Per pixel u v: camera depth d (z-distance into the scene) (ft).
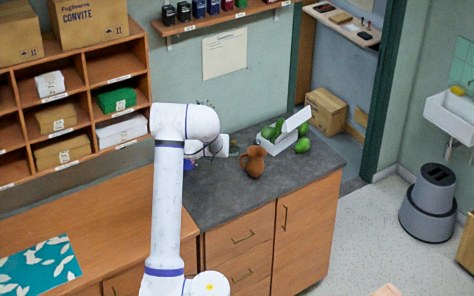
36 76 7.238
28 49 6.788
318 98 15.869
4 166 7.731
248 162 9.182
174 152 6.495
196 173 9.395
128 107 8.017
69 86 7.428
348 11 14.673
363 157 14.015
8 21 6.553
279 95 10.770
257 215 9.027
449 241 12.507
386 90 12.684
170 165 6.476
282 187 9.129
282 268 10.157
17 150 8.036
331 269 11.792
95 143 7.918
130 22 7.845
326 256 10.862
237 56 9.691
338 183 9.954
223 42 9.376
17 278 7.511
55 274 7.576
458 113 11.926
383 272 11.745
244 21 9.457
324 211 10.104
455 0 11.576
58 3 6.760
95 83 7.503
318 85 16.743
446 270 11.814
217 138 7.331
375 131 13.346
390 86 12.703
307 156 9.825
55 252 7.902
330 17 14.180
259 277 9.863
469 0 11.274
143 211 8.617
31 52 6.827
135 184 9.140
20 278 7.512
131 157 9.383
